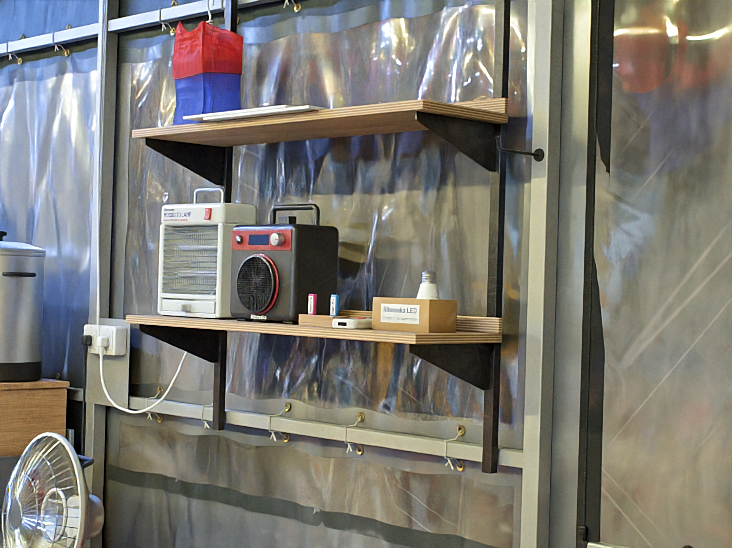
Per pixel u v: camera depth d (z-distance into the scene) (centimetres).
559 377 251.7
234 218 291.2
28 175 399.2
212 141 304.6
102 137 357.6
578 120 250.2
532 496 250.6
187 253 302.1
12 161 403.1
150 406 328.6
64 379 377.1
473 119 250.5
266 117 268.3
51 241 386.4
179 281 307.4
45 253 362.0
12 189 402.9
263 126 272.1
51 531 330.7
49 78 387.2
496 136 256.5
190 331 310.3
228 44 297.7
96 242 358.0
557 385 252.0
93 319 357.4
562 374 251.2
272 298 272.0
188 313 296.3
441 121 245.5
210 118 277.1
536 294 251.3
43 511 326.7
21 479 335.6
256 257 274.9
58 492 321.1
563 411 250.8
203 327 281.1
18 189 401.2
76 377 372.2
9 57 396.7
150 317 294.8
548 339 251.3
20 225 400.4
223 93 296.8
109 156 359.1
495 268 255.9
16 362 350.7
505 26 256.4
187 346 309.8
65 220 380.1
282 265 271.3
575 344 249.3
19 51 393.9
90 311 359.2
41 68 390.4
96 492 357.7
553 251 252.0
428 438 272.4
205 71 292.8
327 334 253.7
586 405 246.8
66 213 379.7
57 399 357.0
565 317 251.1
